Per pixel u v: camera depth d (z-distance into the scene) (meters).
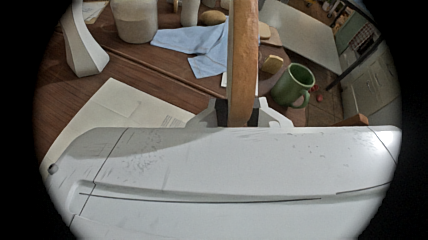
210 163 0.068
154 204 0.057
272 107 0.441
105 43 0.425
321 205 0.051
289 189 0.055
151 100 0.369
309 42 1.771
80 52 0.318
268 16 1.851
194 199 0.058
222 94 0.425
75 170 0.069
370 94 1.295
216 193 0.057
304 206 0.052
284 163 0.064
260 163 0.065
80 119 0.310
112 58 0.405
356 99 1.466
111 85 0.365
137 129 0.091
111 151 0.077
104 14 0.488
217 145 0.075
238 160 0.068
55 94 0.321
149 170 0.067
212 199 0.058
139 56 0.427
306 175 0.059
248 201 0.056
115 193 0.062
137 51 0.434
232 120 0.099
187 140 0.079
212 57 0.479
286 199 0.055
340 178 0.056
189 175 0.064
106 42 0.427
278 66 0.482
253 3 0.074
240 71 0.077
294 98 0.414
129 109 0.347
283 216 0.050
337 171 0.058
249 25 0.073
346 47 1.915
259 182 0.059
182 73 0.430
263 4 1.962
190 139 0.080
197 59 0.460
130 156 0.074
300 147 0.070
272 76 0.506
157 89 0.388
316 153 0.066
